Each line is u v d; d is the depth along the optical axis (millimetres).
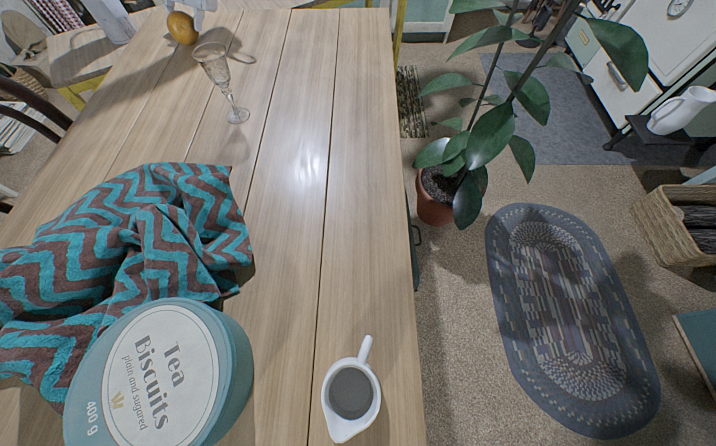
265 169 506
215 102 598
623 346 1014
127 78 646
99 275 370
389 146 525
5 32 1632
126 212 462
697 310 1070
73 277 349
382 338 365
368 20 741
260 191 483
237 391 301
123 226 449
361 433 318
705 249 1073
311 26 733
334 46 687
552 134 1521
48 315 350
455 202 963
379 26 725
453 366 1000
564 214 1278
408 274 406
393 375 345
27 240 448
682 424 905
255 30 731
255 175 500
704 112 1196
